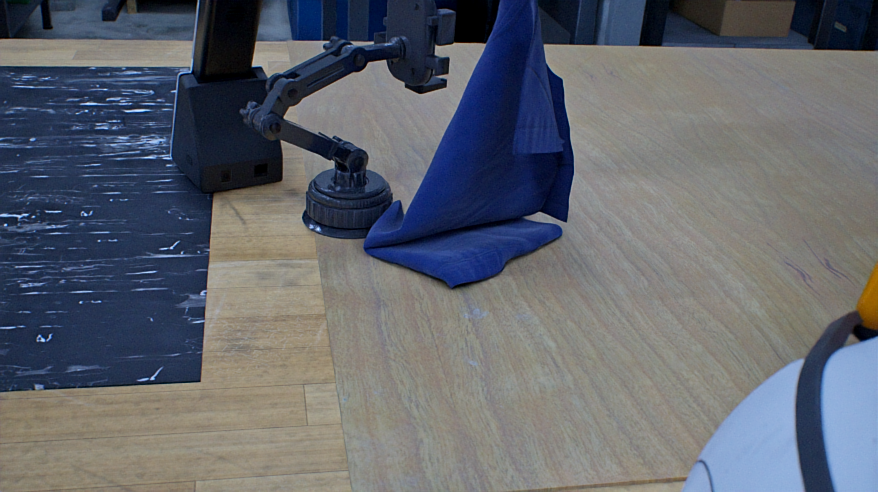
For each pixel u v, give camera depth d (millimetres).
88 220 756
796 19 4517
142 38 4137
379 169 886
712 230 813
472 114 694
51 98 1008
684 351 637
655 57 1314
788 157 989
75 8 4535
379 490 496
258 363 596
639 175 916
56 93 1024
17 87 1033
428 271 696
